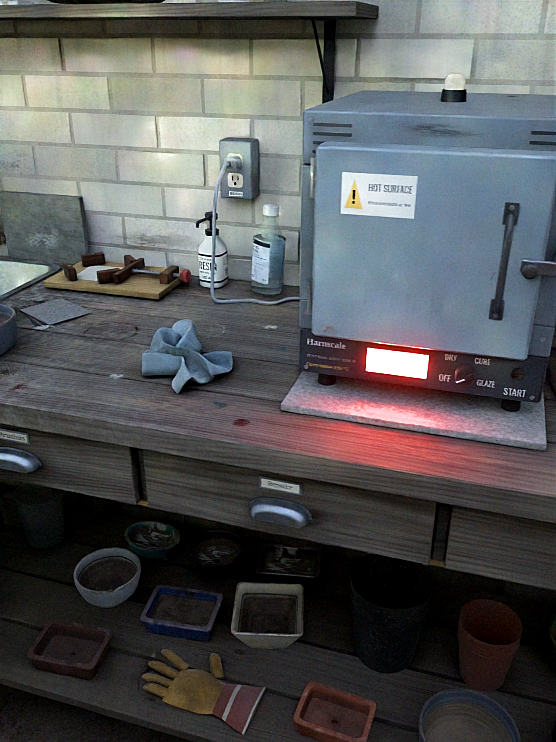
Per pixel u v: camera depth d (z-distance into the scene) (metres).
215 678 1.391
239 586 1.543
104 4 1.212
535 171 0.771
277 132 1.418
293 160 1.432
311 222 0.923
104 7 1.213
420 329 0.889
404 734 1.299
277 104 1.392
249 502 1.003
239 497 1.005
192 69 1.417
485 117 0.808
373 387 1.045
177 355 1.087
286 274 1.543
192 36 1.391
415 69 1.290
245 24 1.350
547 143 0.797
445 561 0.944
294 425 0.966
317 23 1.310
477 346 0.875
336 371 1.004
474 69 1.265
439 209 0.819
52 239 1.631
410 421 0.953
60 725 1.504
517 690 1.387
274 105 1.395
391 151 0.809
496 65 1.250
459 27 1.242
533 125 0.795
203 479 1.011
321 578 1.672
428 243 0.840
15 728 1.497
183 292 1.467
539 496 0.823
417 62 1.284
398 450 0.908
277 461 0.918
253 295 1.451
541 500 0.825
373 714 1.287
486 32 1.233
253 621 1.534
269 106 1.398
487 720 1.295
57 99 1.532
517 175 0.778
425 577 1.419
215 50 1.387
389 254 0.860
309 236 0.932
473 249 0.827
